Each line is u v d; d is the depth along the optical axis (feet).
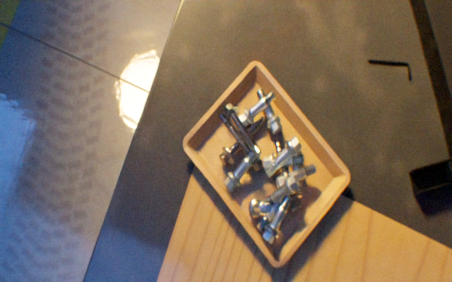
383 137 3.178
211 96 3.264
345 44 3.305
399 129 3.185
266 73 3.206
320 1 3.369
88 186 5.787
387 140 3.174
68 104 5.980
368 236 3.056
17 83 6.053
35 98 6.008
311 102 3.236
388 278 3.003
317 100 3.238
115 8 6.197
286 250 3.005
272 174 3.049
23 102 6.004
